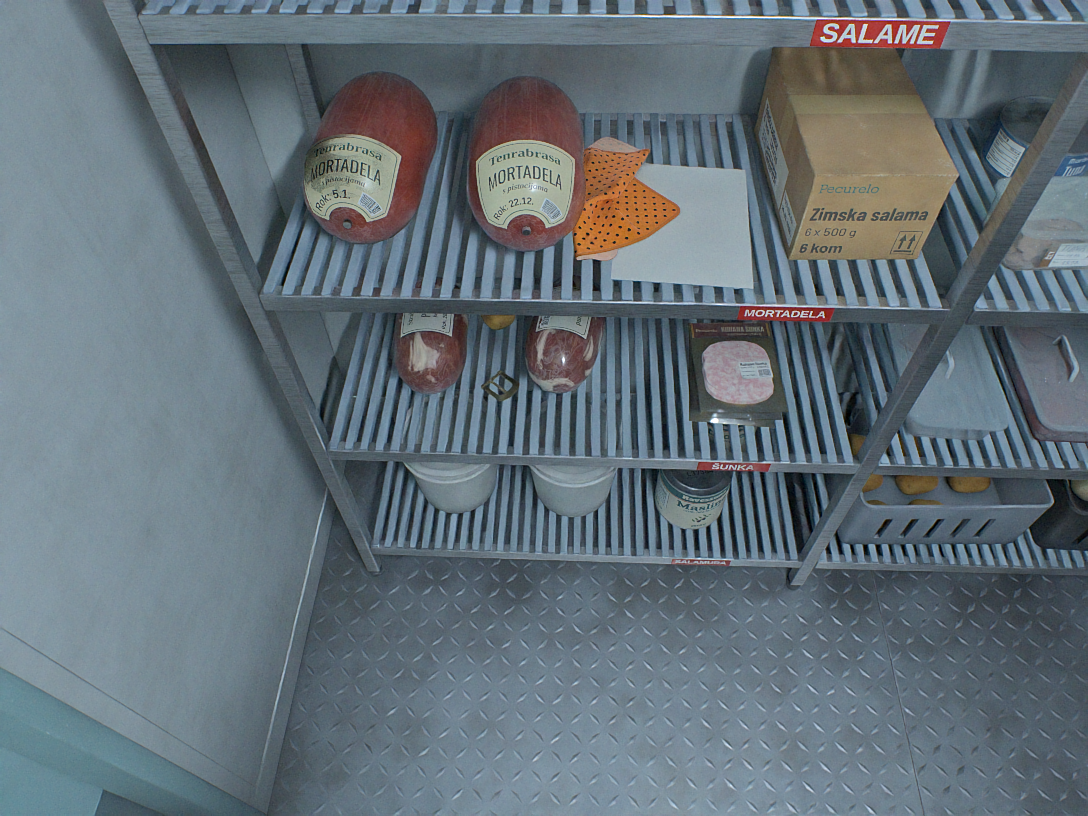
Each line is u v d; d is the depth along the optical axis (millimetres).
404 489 2008
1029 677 1694
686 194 1206
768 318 1086
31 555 864
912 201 1027
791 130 1092
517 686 1705
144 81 832
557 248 1631
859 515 1626
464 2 772
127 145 1029
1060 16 738
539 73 1315
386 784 1590
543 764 1608
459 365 1429
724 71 1297
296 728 1658
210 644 1309
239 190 1378
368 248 1653
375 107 1077
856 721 1648
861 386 1483
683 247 1134
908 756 1604
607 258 1121
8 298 818
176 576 1190
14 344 829
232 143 1344
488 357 1929
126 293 1038
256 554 1495
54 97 881
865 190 1014
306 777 1600
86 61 936
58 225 895
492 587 1844
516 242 1065
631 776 1592
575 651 1749
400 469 1859
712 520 1747
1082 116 817
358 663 1740
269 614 1567
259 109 1393
